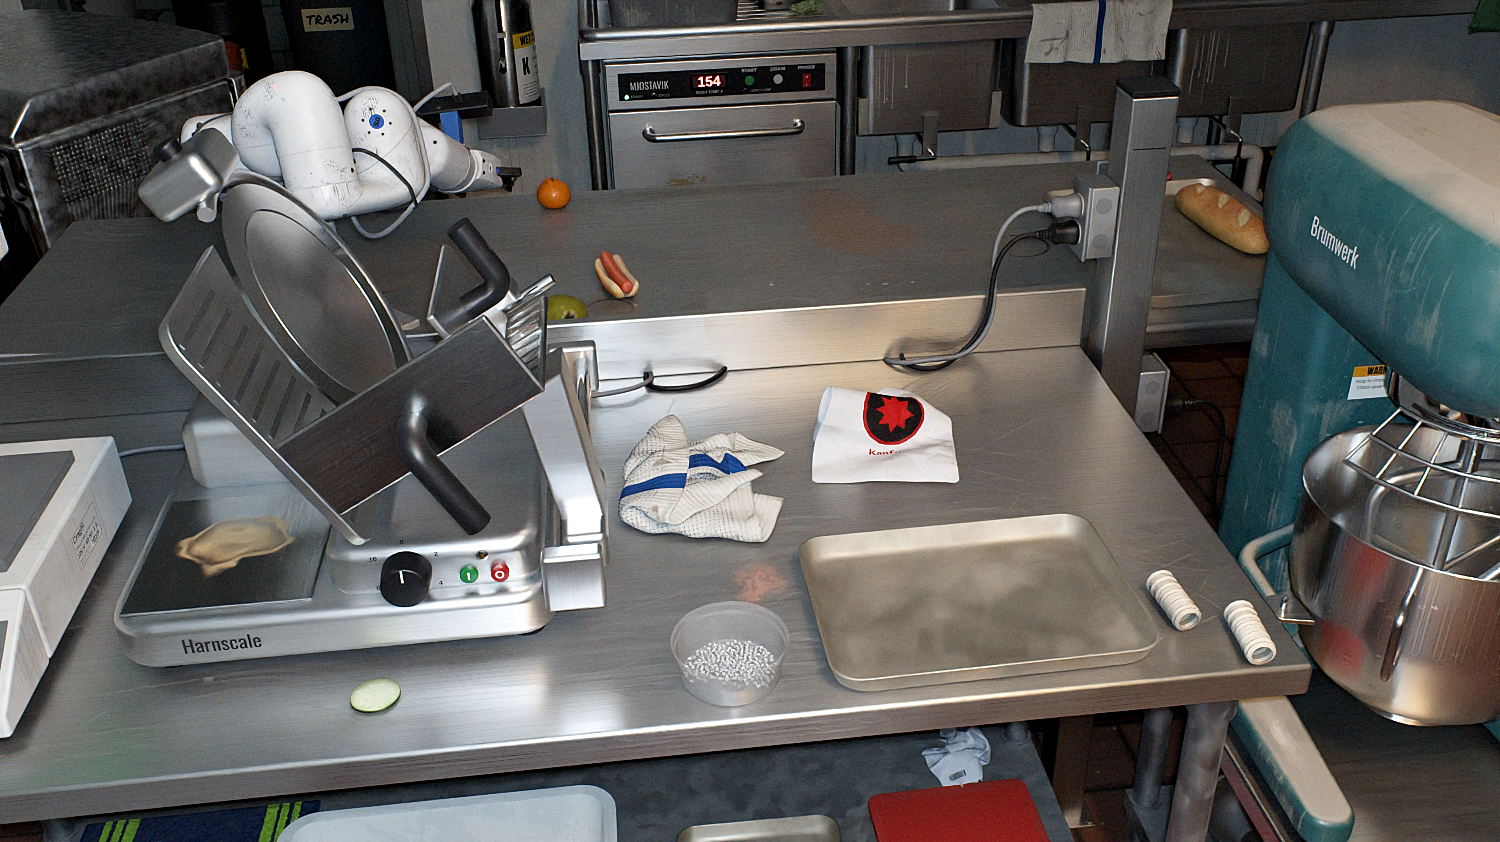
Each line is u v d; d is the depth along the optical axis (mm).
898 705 1286
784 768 2154
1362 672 1518
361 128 1665
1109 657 1308
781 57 3504
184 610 1307
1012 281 2120
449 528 1330
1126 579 1404
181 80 3180
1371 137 1479
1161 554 1485
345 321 1488
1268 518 1767
